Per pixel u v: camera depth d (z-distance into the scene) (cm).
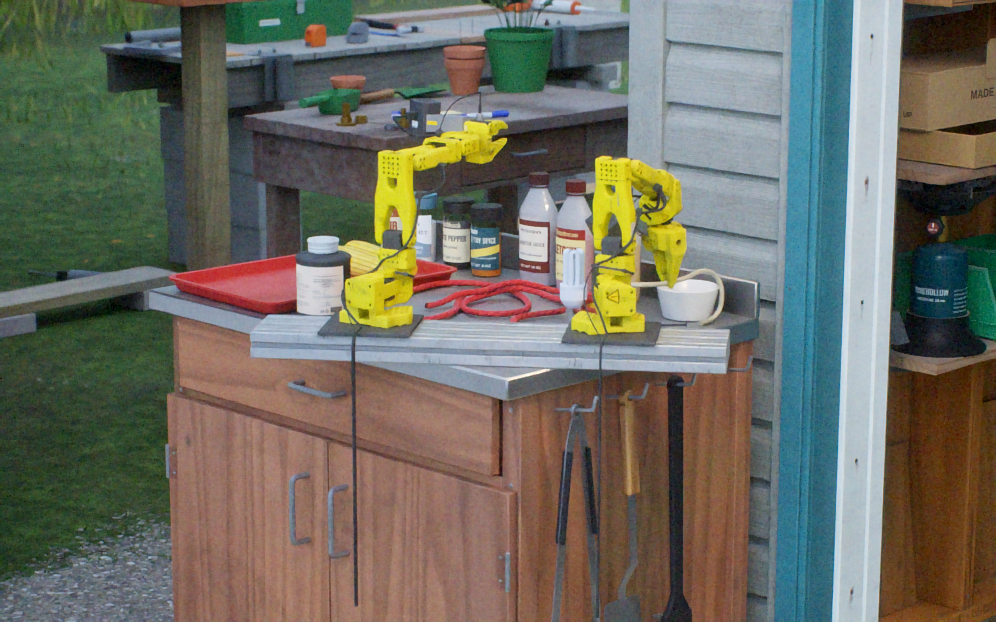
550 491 362.3
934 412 470.6
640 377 372.7
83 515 580.7
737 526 393.8
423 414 364.9
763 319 394.7
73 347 749.1
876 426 398.6
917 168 407.6
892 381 468.6
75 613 513.4
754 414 399.0
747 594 408.0
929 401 471.0
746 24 387.3
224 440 401.3
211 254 681.4
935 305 415.9
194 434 407.0
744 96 389.9
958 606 473.9
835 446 394.1
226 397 399.1
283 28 868.3
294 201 650.9
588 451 357.6
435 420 363.2
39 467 620.4
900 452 472.0
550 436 360.3
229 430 399.9
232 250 851.7
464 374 354.0
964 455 467.1
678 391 370.2
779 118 387.1
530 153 637.6
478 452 357.5
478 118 382.9
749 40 387.3
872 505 401.4
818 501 393.2
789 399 389.2
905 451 473.1
